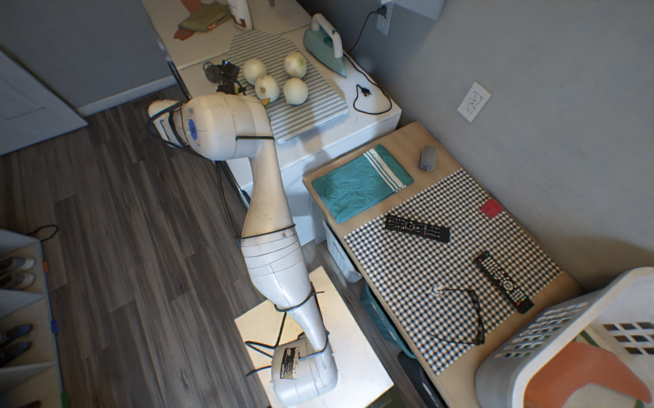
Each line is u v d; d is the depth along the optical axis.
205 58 1.094
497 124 0.771
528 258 0.819
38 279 1.581
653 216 0.561
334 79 1.049
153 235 1.771
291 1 1.282
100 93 2.149
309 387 0.384
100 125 2.175
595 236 0.684
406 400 1.396
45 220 1.807
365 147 0.998
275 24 1.200
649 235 0.583
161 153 2.063
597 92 0.543
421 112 1.025
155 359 1.461
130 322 1.539
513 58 0.650
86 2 1.697
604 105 0.544
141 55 2.089
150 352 1.475
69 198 1.882
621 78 0.503
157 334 1.514
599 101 0.547
